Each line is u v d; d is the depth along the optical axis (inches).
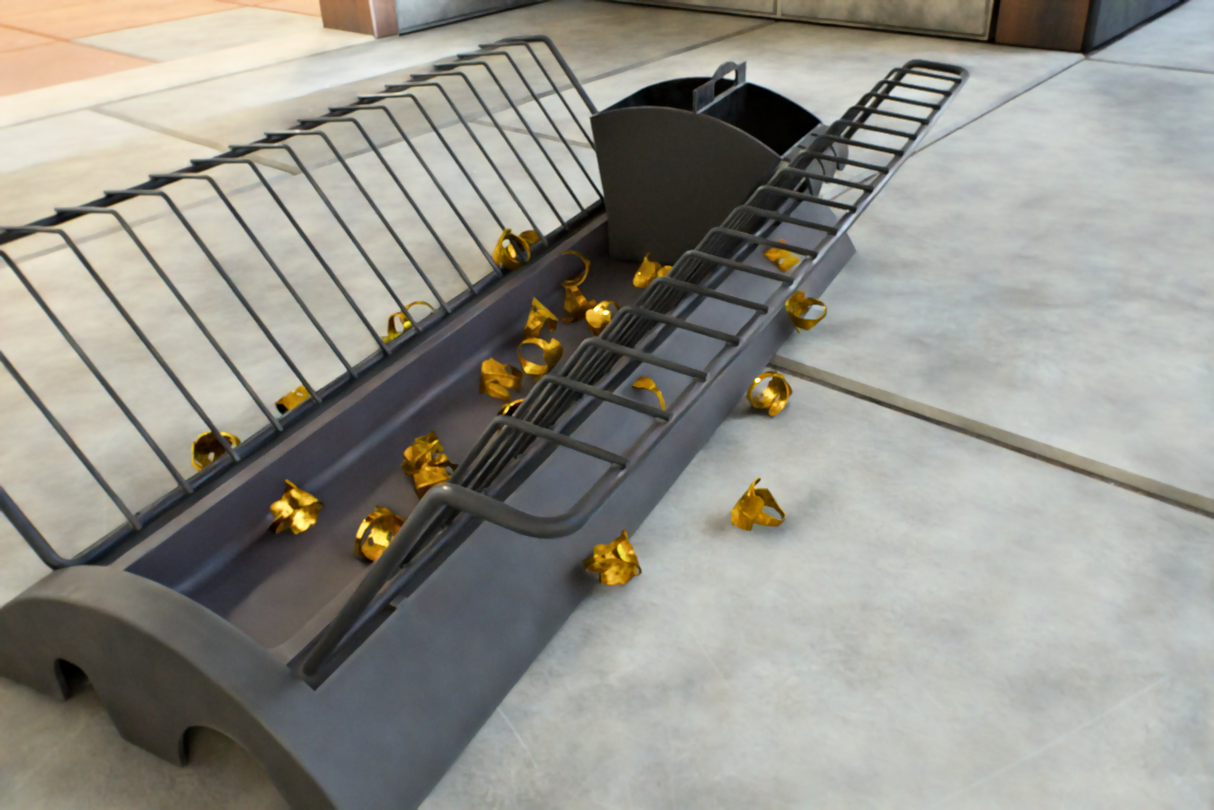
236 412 20.99
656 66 45.94
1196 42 45.45
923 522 17.01
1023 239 27.07
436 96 42.86
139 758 13.44
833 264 25.54
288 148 19.50
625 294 23.81
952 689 13.87
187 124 40.67
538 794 12.69
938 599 15.40
